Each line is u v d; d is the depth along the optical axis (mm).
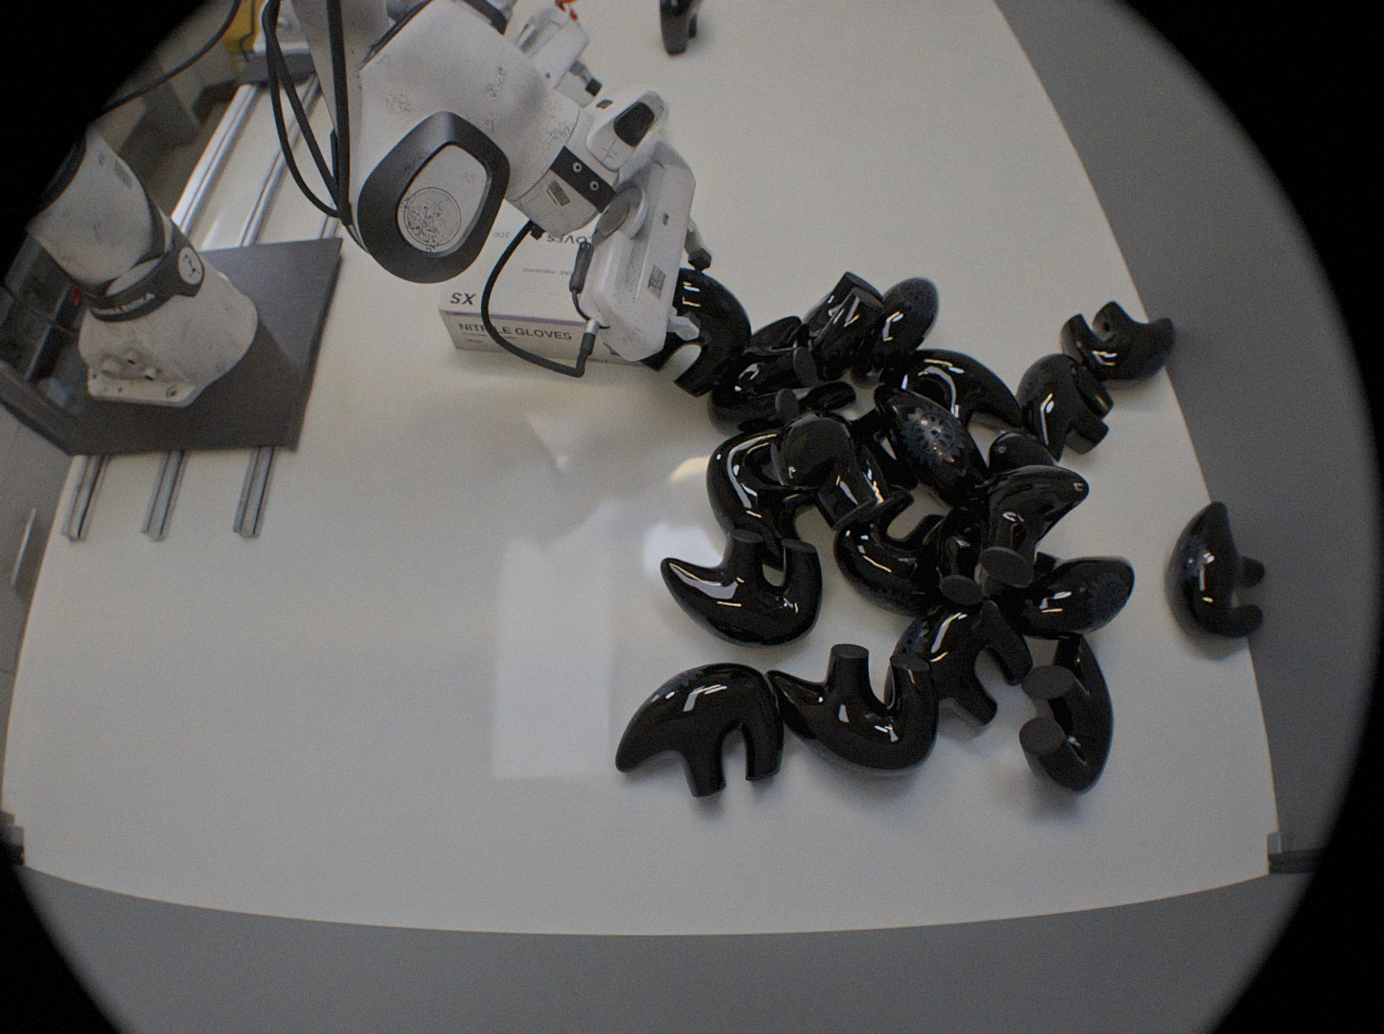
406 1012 306
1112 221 771
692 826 532
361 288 731
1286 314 512
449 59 357
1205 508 587
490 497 636
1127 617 595
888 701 539
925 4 966
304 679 573
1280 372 531
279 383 654
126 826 522
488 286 524
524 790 542
